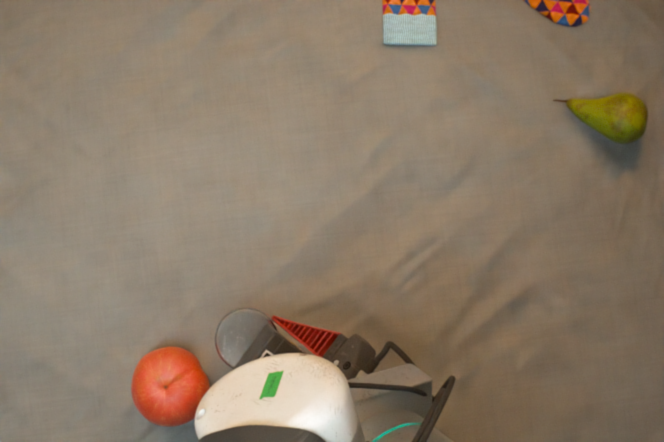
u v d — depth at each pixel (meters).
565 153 1.012
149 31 1.016
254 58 1.015
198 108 1.012
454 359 1.001
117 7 1.017
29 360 1.000
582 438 0.998
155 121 1.012
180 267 1.005
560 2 1.013
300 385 0.552
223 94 1.013
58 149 1.010
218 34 1.016
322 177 1.010
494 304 1.004
